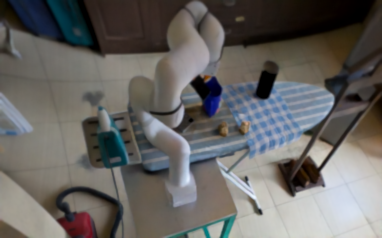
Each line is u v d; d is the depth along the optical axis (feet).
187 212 3.656
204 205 3.749
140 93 2.349
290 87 4.901
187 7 2.351
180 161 3.070
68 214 5.458
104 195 6.480
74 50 8.366
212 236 6.646
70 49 8.346
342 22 11.161
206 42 2.479
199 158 3.938
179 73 2.134
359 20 11.513
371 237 7.445
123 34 8.142
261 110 4.532
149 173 3.811
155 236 3.434
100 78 8.157
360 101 5.906
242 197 7.288
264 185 7.584
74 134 7.190
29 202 2.759
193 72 2.293
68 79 7.898
